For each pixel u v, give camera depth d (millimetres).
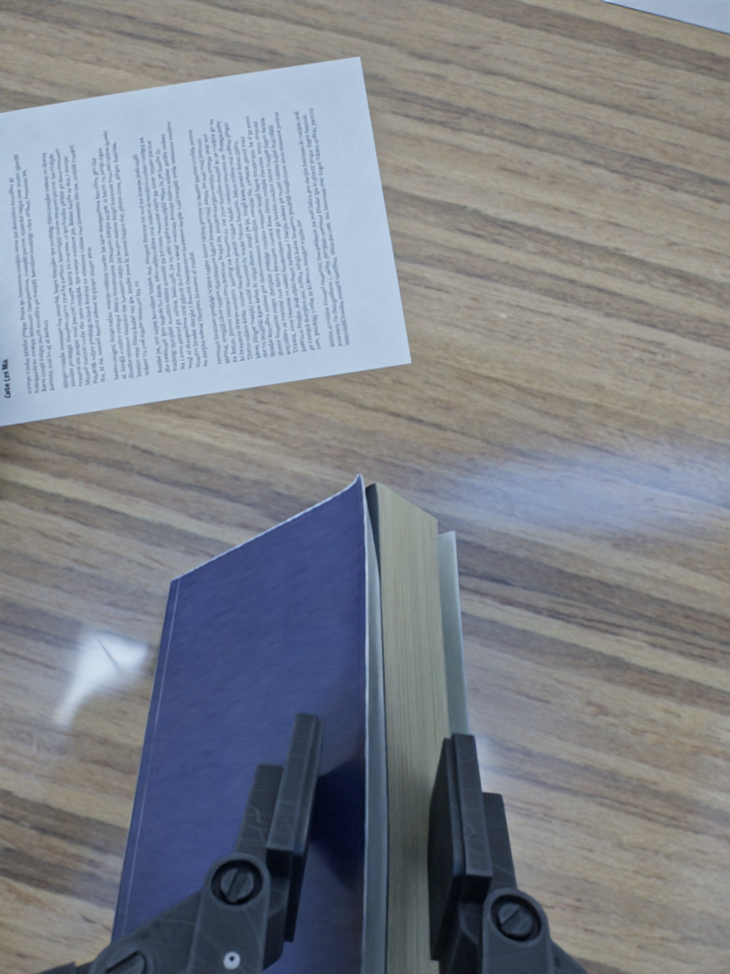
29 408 424
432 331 428
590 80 446
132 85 448
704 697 402
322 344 427
